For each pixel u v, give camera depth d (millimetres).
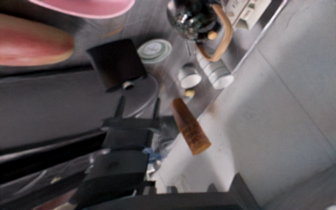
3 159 681
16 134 615
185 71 750
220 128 948
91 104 631
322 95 652
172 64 722
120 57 494
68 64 505
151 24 543
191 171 1132
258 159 837
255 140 834
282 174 776
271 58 746
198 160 1078
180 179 1213
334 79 625
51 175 919
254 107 818
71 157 790
